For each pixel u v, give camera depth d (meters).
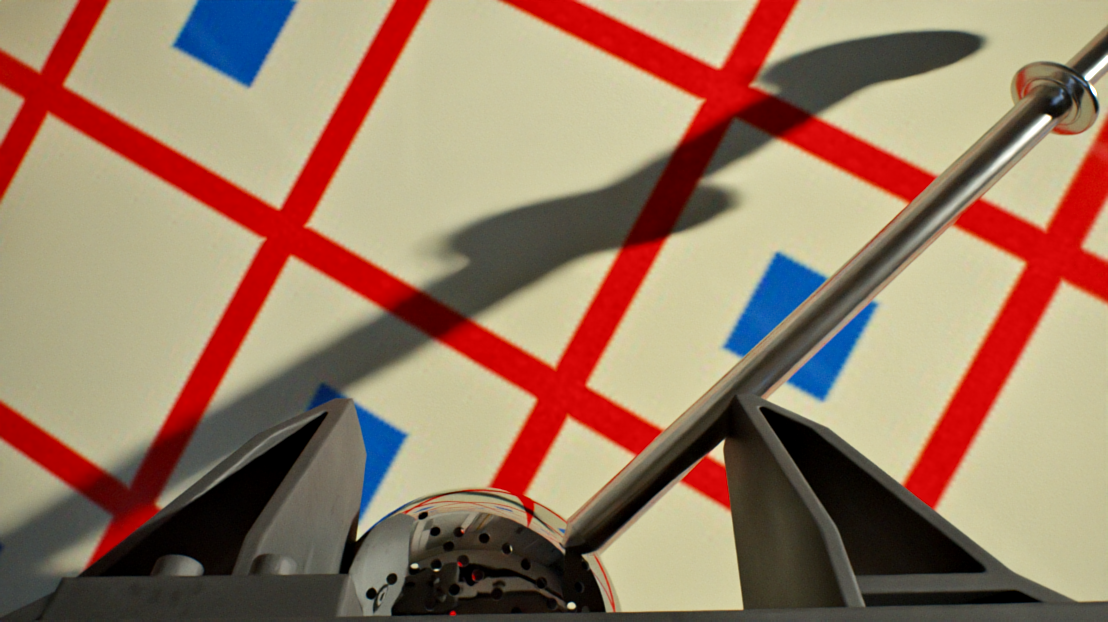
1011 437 0.155
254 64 0.183
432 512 0.114
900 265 0.129
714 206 0.166
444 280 0.173
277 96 0.181
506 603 0.108
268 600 0.057
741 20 0.168
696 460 0.123
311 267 0.177
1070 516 0.153
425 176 0.175
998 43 0.160
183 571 0.059
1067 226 0.156
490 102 0.174
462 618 0.052
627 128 0.170
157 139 0.185
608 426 0.166
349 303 0.176
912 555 0.101
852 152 0.163
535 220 0.171
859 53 0.164
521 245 0.171
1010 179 0.158
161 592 0.057
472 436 0.170
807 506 0.088
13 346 0.187
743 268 0.164
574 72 0.172
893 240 0.129
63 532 0.182
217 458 0.178
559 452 0.167
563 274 0.169
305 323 0.177
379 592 0.107
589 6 0.172
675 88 0.169
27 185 0.189
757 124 0.166
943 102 0.161
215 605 0.057
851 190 0.162
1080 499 0.153
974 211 0.159
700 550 0.162
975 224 0.158
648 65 0.170
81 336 0.184
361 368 0.174
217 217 0.181
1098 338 0.154
